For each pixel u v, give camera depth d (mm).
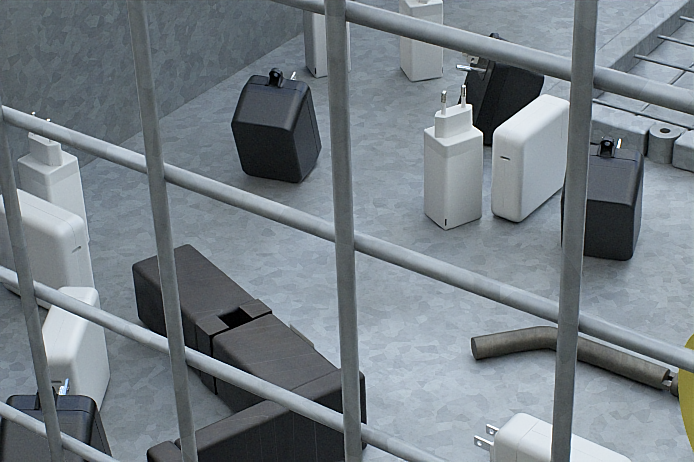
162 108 1349
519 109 1270
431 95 1370
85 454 397
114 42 1270
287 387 931
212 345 984
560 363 274
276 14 1450
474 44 256
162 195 322
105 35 1258
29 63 1194
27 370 1044
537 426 852
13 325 1090
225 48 1400
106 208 1223
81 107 1260
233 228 1191
